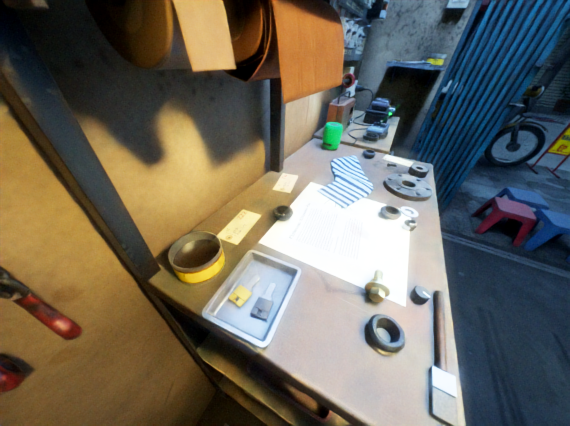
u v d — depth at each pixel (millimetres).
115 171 263
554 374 962
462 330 1094
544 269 1457
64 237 238
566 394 905
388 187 531
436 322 269
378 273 305
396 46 1127
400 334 243
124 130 257
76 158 185
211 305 261
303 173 584
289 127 660
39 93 154
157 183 319
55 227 228
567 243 1692
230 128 423
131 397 420
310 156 681
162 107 289
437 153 1379
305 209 450
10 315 219
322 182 550
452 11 975
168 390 531
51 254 233
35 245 218
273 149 543
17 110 161
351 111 906
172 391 549
